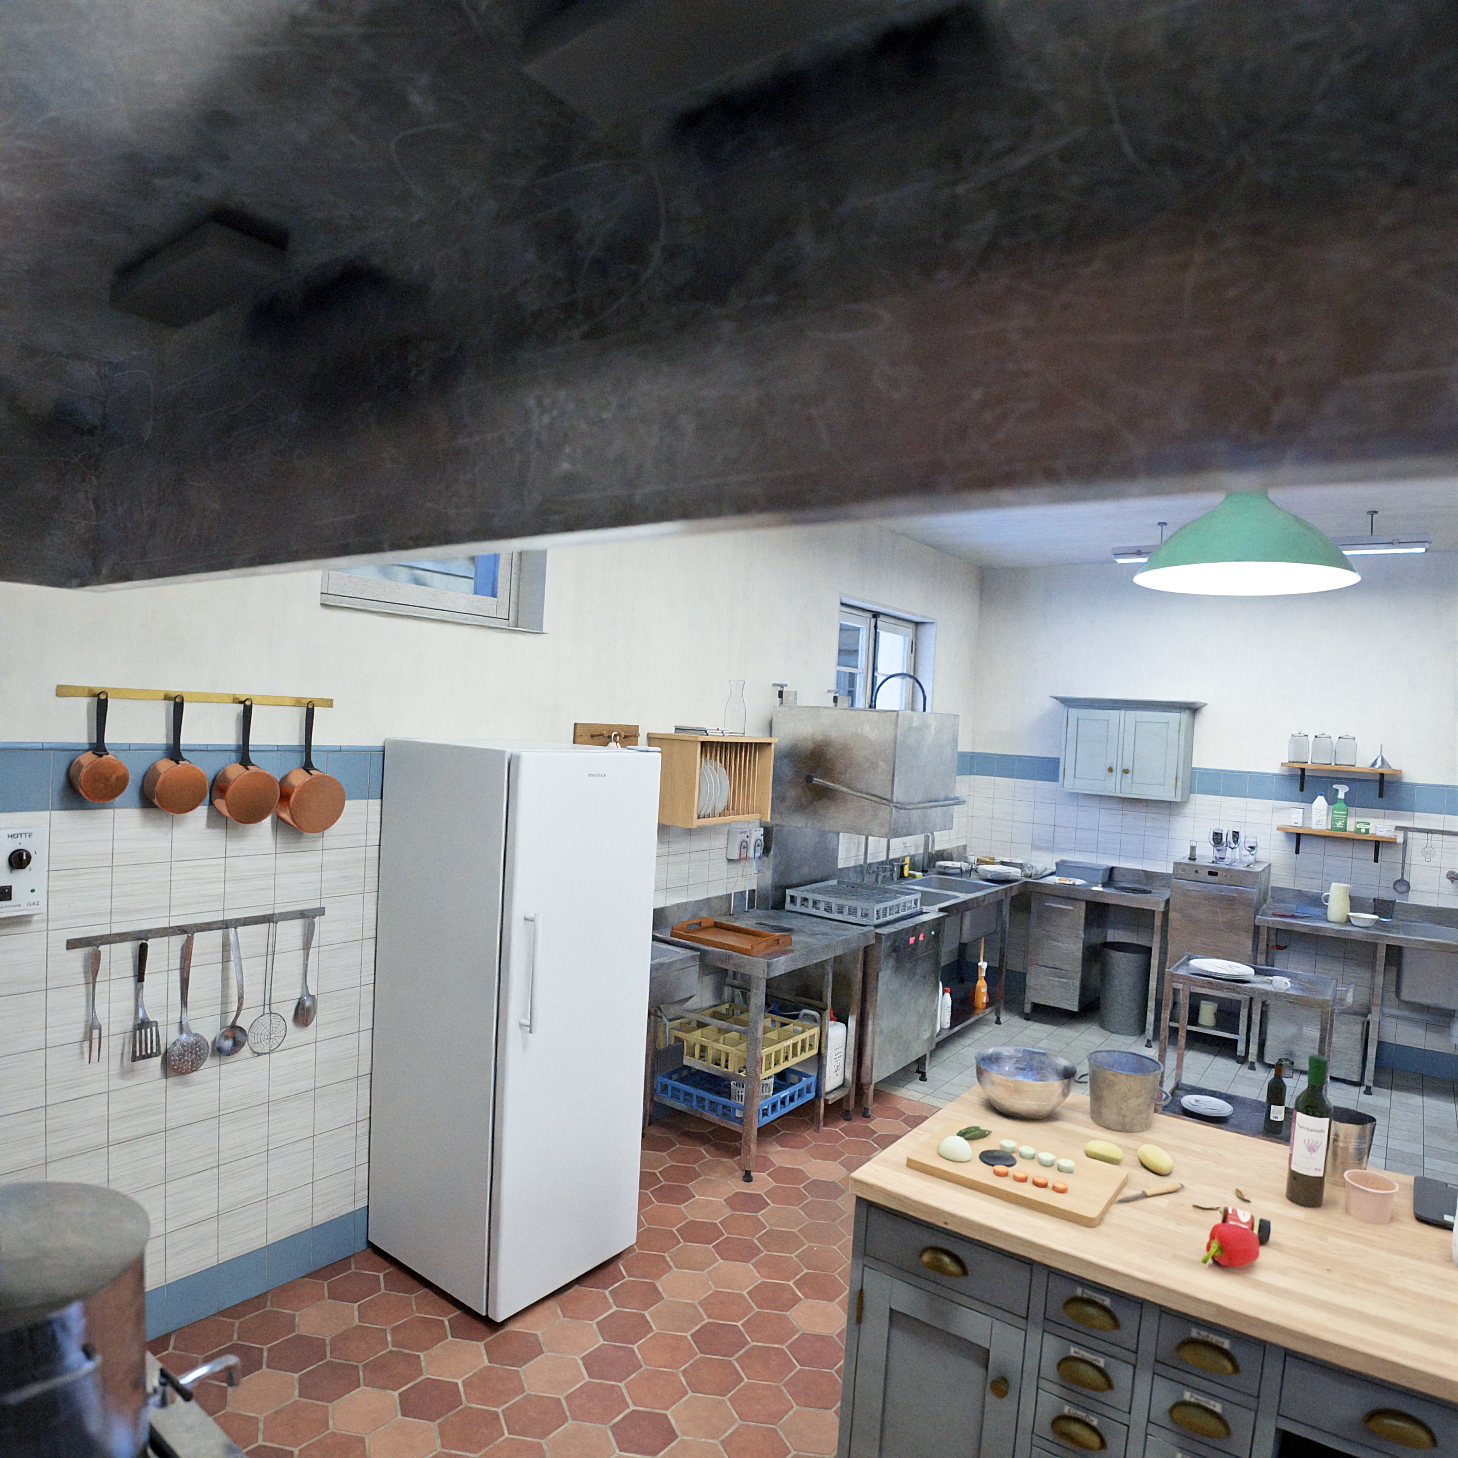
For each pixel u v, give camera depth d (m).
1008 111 0.722
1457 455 0.520
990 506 0.728
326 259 1.302
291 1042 2.829
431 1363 2.532
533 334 1.042
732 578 4.495
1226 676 5.910
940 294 0.755
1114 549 5.169
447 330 1.135
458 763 2.806
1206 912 5.423
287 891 2.800
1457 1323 1.455
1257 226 0.617
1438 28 0.552
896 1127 4.297
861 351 0.797
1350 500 4.312
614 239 0.972
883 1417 1.910
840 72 0.814
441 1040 2.832
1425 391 0.560
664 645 4.129
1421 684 5.284
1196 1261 1.644
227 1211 2.681
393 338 1.202
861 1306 1.934
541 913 2.651
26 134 0.997
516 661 3.472
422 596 3.299
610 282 0.974
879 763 4.368
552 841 2.751
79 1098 2.355
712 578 4.373
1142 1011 5.784
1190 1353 1.544
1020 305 0.715
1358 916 5.068
